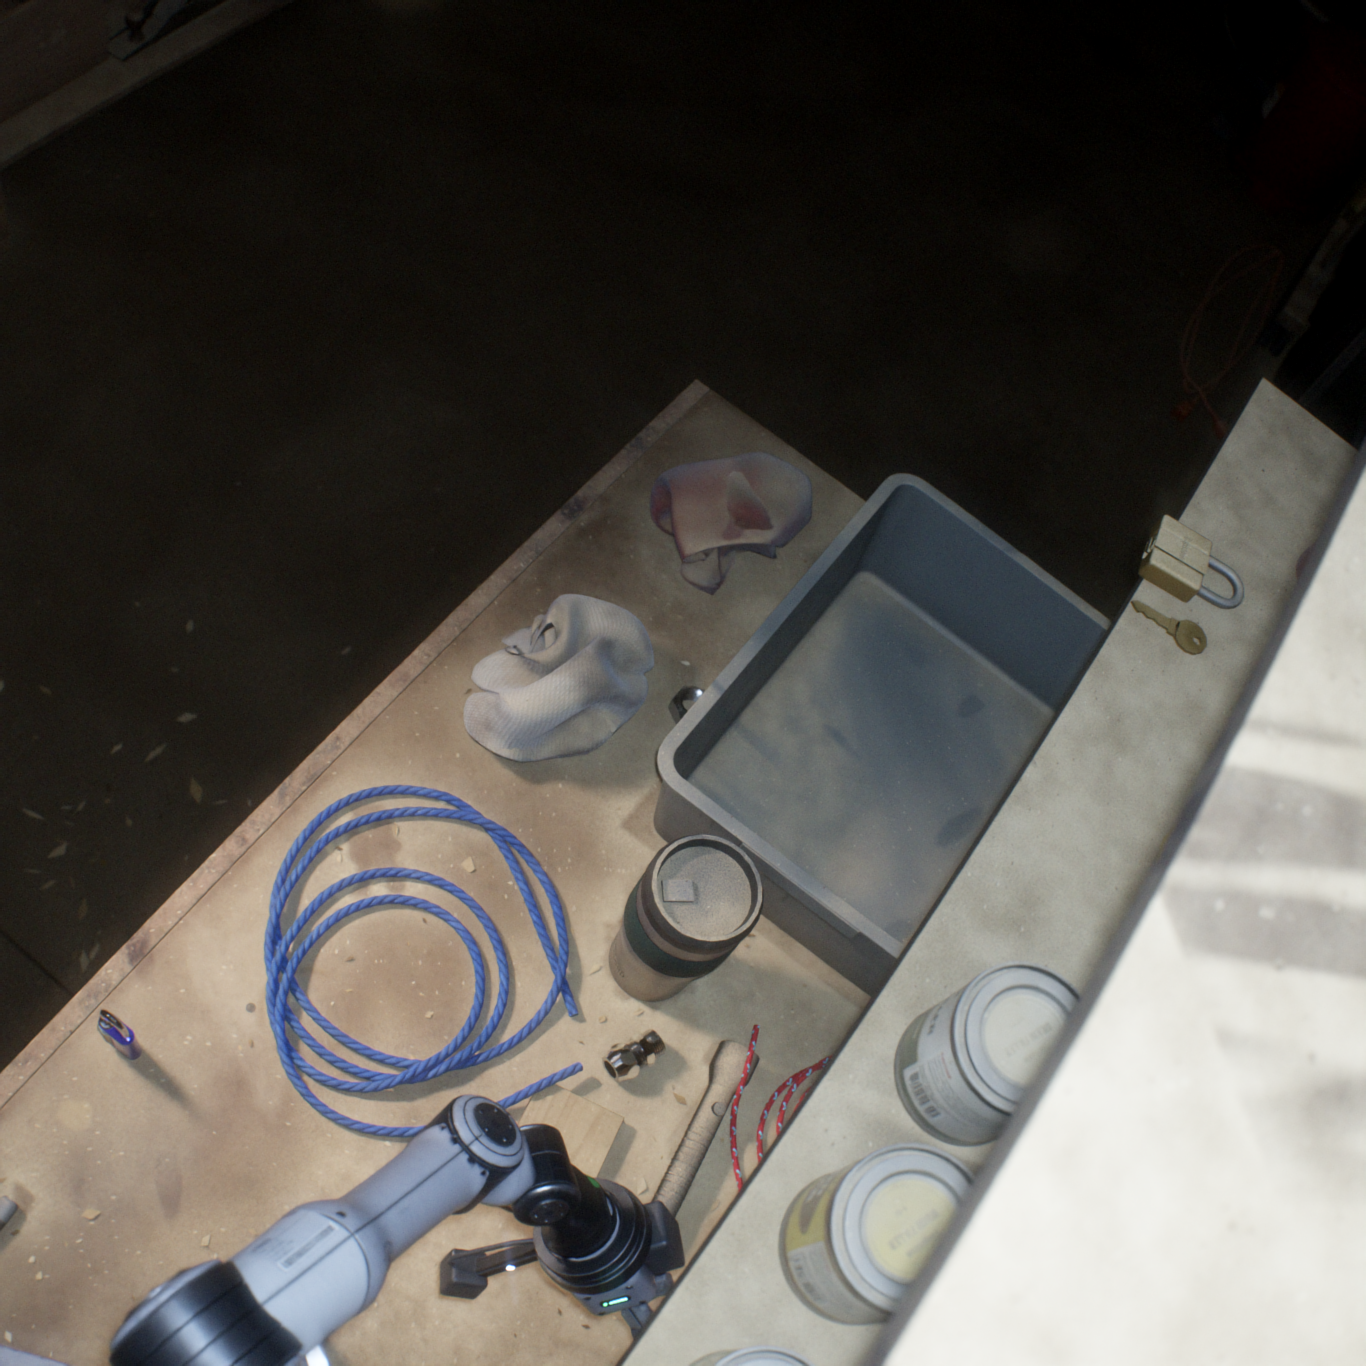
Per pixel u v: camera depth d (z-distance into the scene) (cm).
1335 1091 36.3
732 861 100.2
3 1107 94.8
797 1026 113.8
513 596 125.4
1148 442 280.5
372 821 111.9
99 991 100.5
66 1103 96.2
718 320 264.5
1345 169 318.1
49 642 201.4
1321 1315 33.2
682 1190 103.2
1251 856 39.1
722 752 123.2
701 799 106.4
